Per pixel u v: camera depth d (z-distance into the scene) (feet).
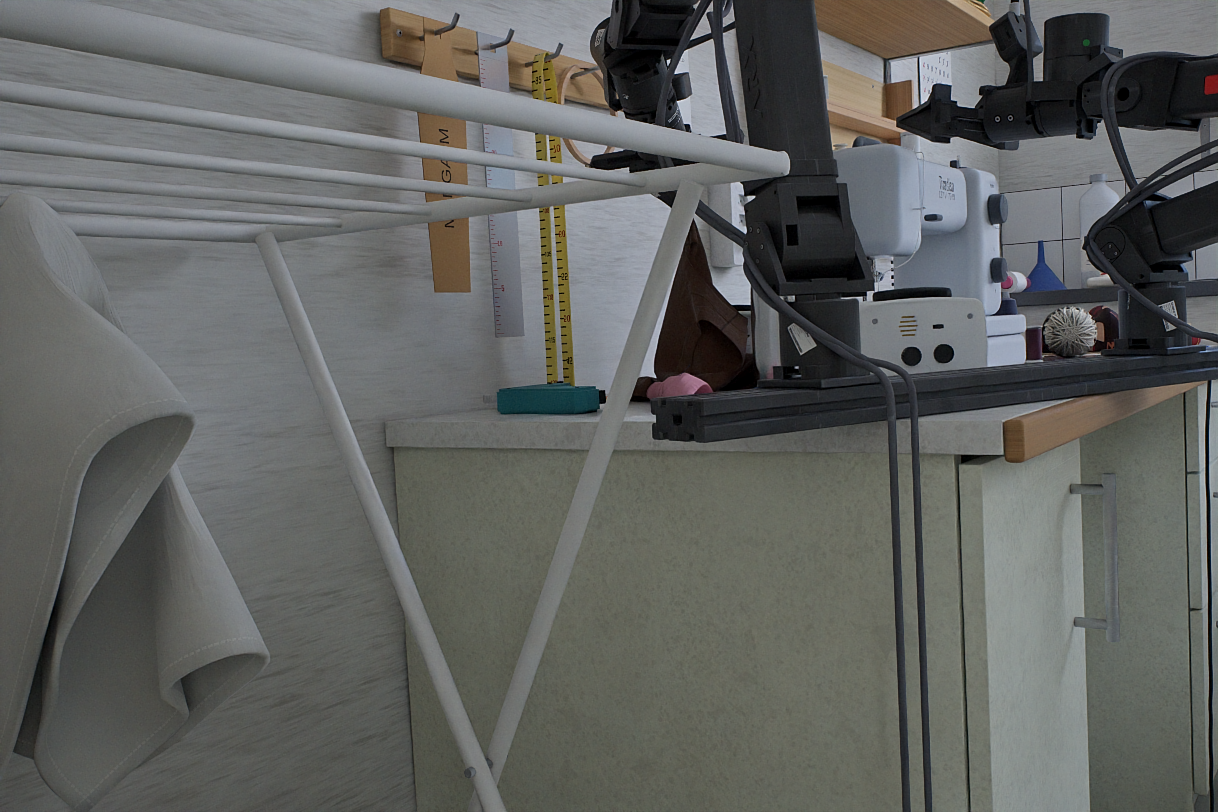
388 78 1.530
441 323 4.277
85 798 2.559
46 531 2.210
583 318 5.006
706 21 5.898
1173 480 5.910
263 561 3.610
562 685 3.720
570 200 2.811
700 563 3.399
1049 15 9.681
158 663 2.379
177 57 1.278
